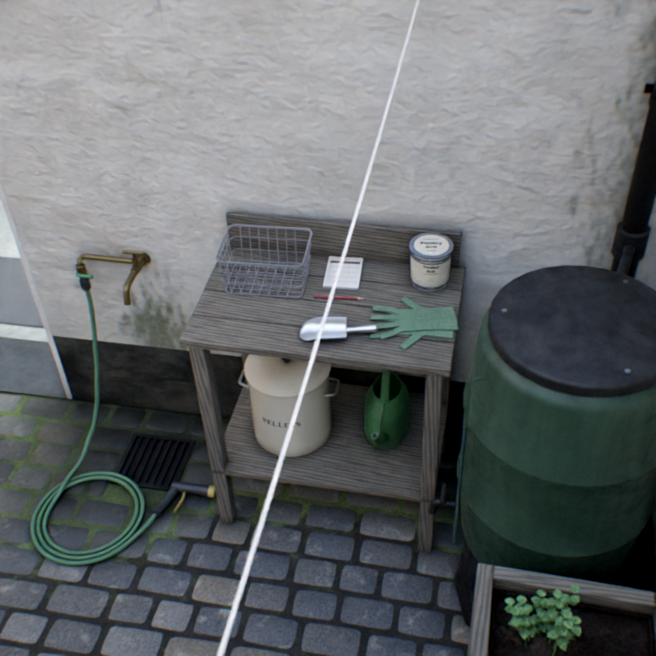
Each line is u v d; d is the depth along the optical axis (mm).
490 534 2421
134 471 3317
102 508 3202
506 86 2383
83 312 3260
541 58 2318
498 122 2454
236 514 3165
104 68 2580
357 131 2553
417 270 2651
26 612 2922
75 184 2877
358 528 3108
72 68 2601
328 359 2497
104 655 2803
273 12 2372
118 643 2824
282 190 2737
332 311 2634
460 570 2856
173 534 3116
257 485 3251
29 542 3116
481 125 2469
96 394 3315
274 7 2363
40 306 3281
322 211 2759
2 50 2609
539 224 2643
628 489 2187
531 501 2231
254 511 3174
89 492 3258
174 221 2898
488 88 2396
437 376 2474
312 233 2785
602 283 2222
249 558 982
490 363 2121
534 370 2019
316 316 2620
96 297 3196
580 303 2159
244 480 3270
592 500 2182
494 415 2164
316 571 2982
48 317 3312
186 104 2604
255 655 2777
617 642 2228
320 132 2579
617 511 2234
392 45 2368
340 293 2694
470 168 2563
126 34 2497
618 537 2322
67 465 3360
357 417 3099
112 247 3024
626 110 2367
